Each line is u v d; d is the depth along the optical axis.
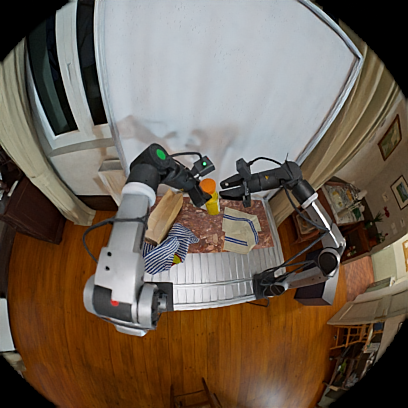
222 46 0.172
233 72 0.247
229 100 0.333
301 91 0.244
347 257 1.231
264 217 0.746
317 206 0.238
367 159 0.566
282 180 0.295
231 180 0.411
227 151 0.532
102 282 0.117
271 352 0.764
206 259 0.605
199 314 1.032
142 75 0.243
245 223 0.673
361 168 0.710
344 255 1.248
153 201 0.210
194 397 0.428
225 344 0.865
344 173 0.859
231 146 0.510
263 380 0.519
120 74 0.224
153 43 0.156
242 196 0.360
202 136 0.452
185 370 0.671
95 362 0.512
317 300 0.803
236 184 0.411
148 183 0.198
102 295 0.115
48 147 0.639
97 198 1.214
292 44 0.103
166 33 0.133
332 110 0.240
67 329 0.633
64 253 1.084
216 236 0.655
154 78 0.254
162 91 0.295
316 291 0.858
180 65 0.230
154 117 0.371
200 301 0.494
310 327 0.870
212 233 0.661
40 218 0.806
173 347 0.820
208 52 0.194
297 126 0.370
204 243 0.631
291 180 0.265
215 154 0.537
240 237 0.665
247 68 0.225
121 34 0.108
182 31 0.133
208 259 0.594
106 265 0.129
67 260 1.056
